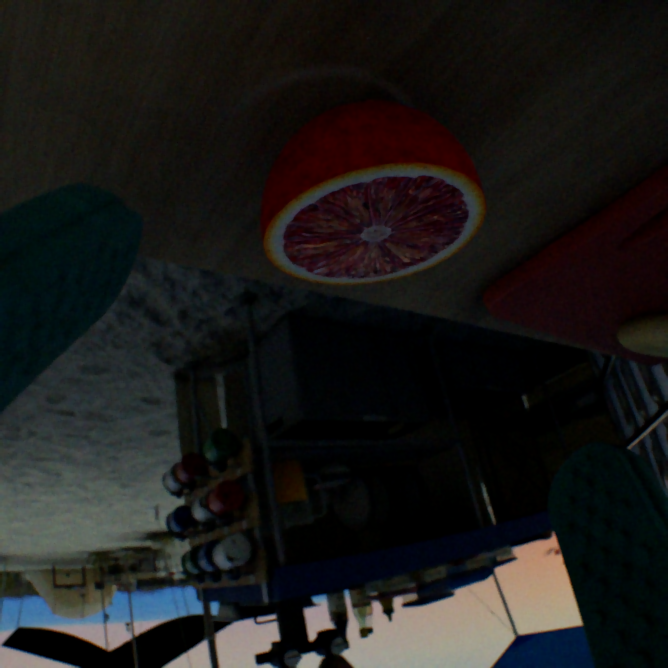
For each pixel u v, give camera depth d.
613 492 0.065
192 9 0.116
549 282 0.271
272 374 1.764
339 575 1.229
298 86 0.146
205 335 1.764
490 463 2.710
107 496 4.144
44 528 5.681
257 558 1.184
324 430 2.048
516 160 0.192
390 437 2.040
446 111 0.164
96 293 0.058
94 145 0.150
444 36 0.137
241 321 1.719
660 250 0.259
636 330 0.332
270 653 1.244
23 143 0.141
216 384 2.188
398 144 0.119
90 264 0.052
